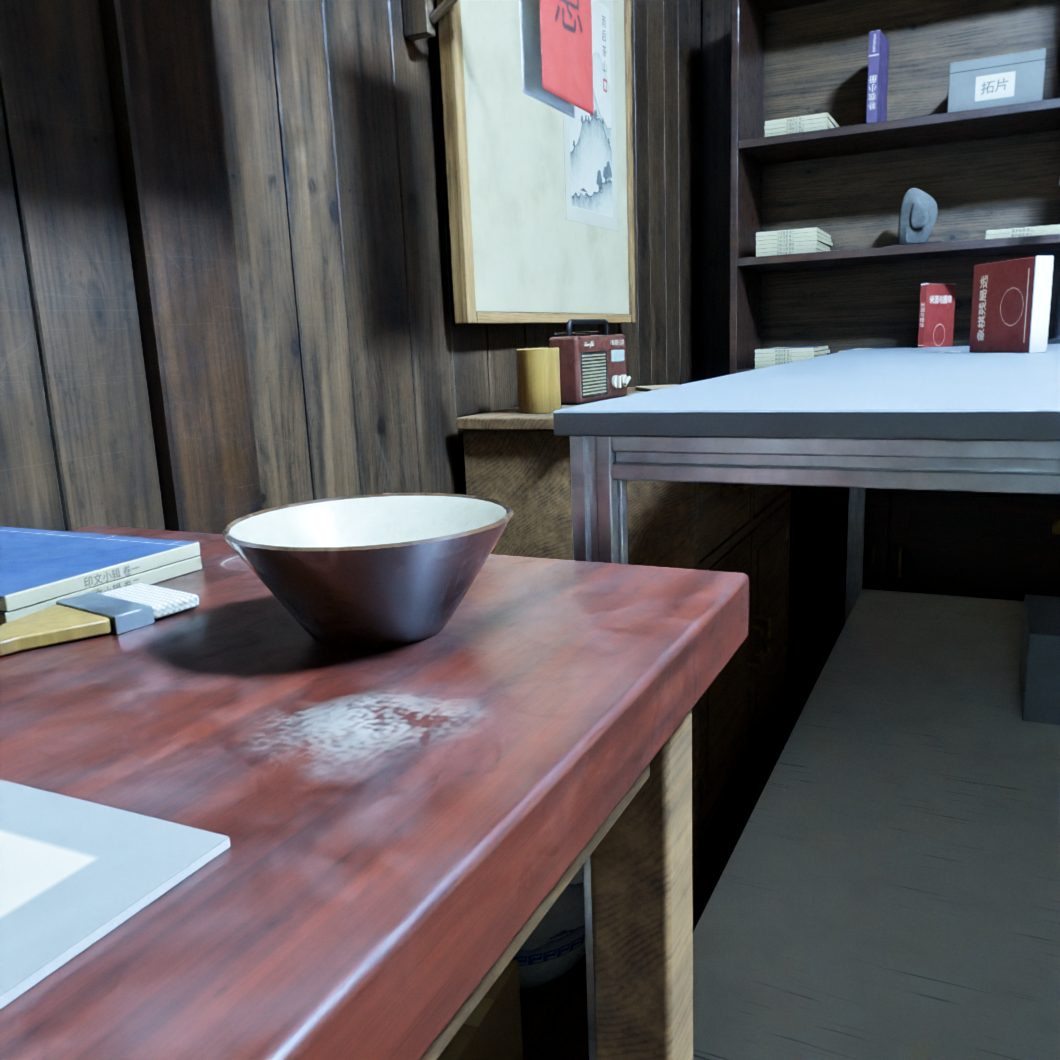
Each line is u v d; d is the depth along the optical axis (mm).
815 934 1081
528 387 1600
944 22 2513
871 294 2734
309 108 1258
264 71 1180
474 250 1581
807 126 2459
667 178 2627
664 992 645
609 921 652
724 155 2877
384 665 495
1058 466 631
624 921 647
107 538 760
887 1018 945
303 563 474
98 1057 226
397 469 1497
